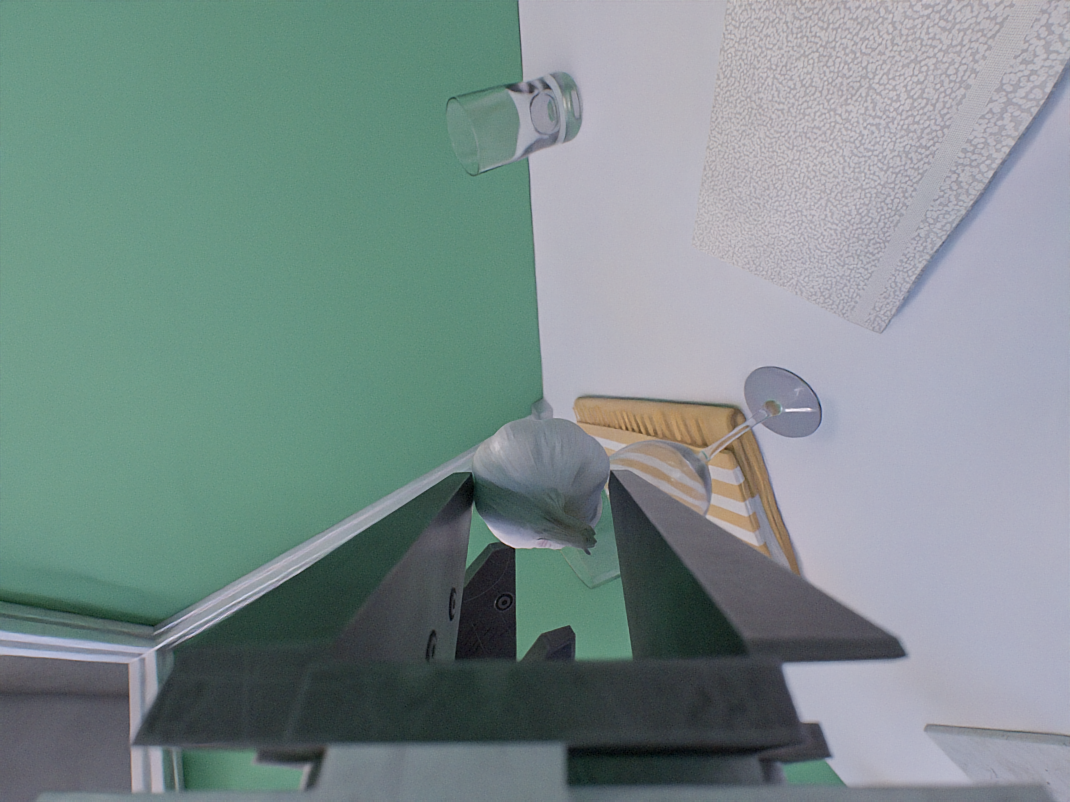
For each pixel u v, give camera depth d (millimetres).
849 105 198
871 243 219
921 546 301
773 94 224
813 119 213
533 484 123
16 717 1344
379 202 440
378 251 475
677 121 305
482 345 681
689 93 287
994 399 222
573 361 675
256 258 410
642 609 99
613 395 610
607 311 513
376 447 706
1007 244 190
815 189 229
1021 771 308
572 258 524
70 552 516
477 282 586
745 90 235
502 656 182
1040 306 191
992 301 204
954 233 204
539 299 673
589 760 50
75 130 292
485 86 421
